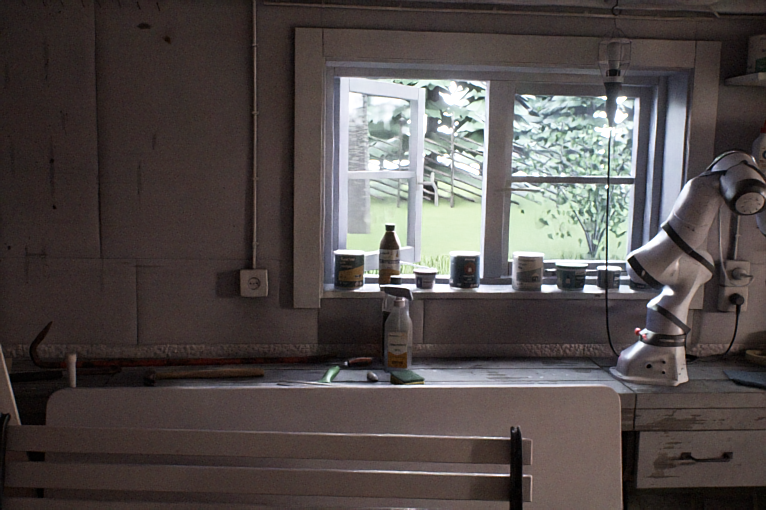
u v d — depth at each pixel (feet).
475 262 8.107
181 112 7.579
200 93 7.573
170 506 5.905
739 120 8.068
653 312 7.342
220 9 7.492
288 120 7.679
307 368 7.543
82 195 7.603
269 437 5.941
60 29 7.391
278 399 6.538
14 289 7.657
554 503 6.682
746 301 8.206
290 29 7.573
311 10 7.567
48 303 7.702
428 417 6.638
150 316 7.804
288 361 7.697
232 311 7.870
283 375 7.287
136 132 7.566
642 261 7.178
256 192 7.740
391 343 7.351
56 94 7.462
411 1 7.634
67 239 7.643
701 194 6.682
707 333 8.332
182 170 7.650
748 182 6.410
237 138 7.658
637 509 8.338
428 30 7.683
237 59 7.564
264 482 5.910
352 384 7.043
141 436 5.958
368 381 7.153
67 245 7.650
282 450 5.929
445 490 5.881
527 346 8.185
